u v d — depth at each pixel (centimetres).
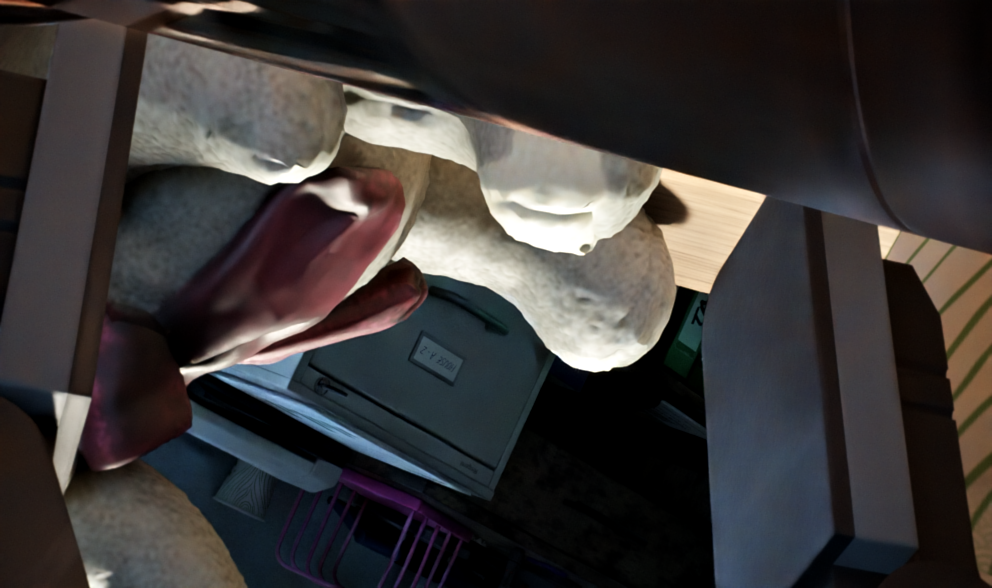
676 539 316.3
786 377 17.4
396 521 325.5
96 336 14.9
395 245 56.0
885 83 7.5
